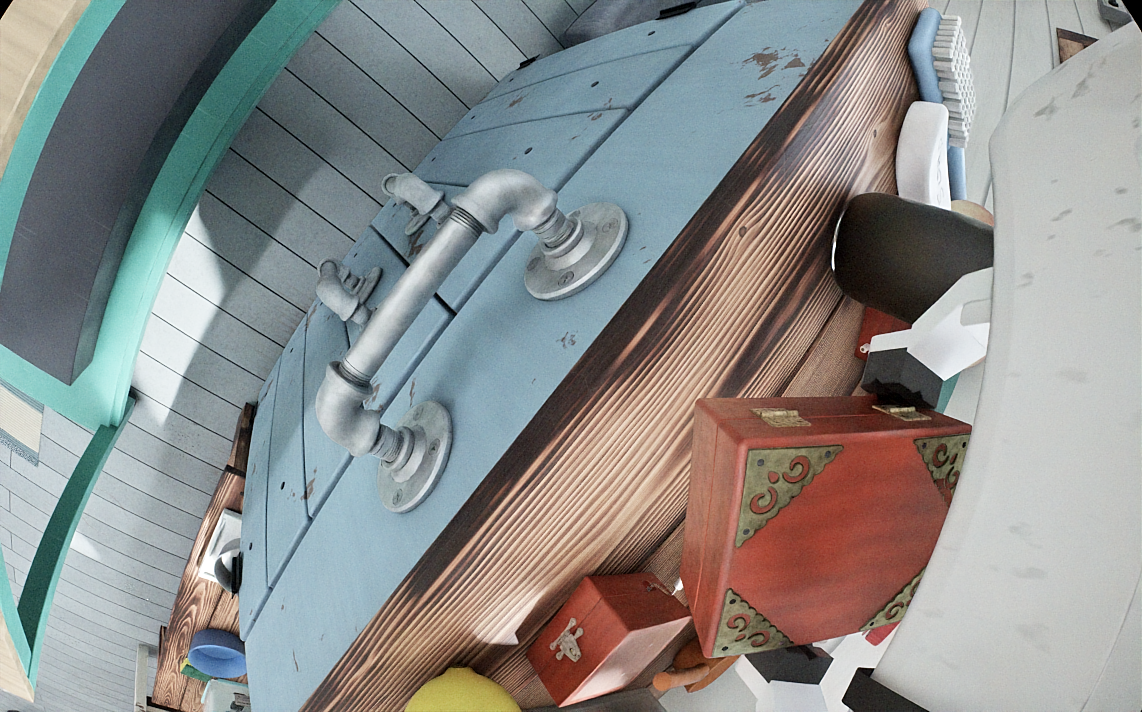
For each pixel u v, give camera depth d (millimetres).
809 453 73
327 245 741
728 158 182
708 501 93
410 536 193
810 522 76
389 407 272
